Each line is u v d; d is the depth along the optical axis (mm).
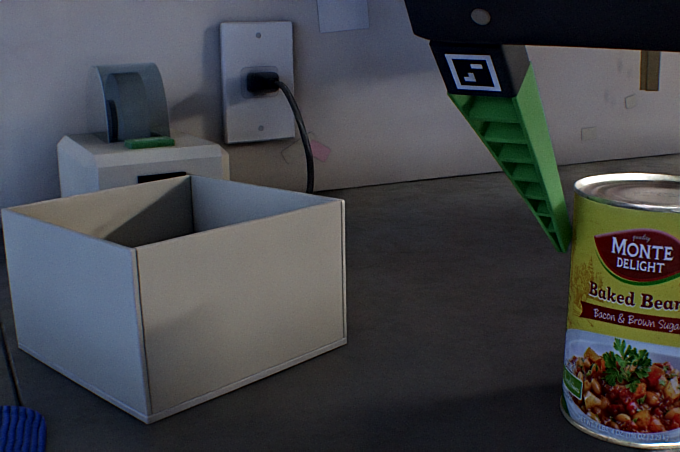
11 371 398
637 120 1062
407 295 514
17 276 406
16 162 703
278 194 445
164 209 485
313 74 826
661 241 292
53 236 368
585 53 994
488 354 416
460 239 652
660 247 293
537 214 314
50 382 382
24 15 680
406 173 903
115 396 355
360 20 838
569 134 1007
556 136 997
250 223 369
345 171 866
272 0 789
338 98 845
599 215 308
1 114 688
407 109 887
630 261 300
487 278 547
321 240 407
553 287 524
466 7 227
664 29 202
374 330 454
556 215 311
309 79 825
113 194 456
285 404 362
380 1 845
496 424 339
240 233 366
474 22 231
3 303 500
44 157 715
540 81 968
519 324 458
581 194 318
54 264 372
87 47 713
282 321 394
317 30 818
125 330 337
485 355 415
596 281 314
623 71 1032
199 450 320
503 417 345
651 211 292
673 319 297
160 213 483
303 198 432
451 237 658
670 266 293
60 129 717
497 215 735
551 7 213
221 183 477
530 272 559
